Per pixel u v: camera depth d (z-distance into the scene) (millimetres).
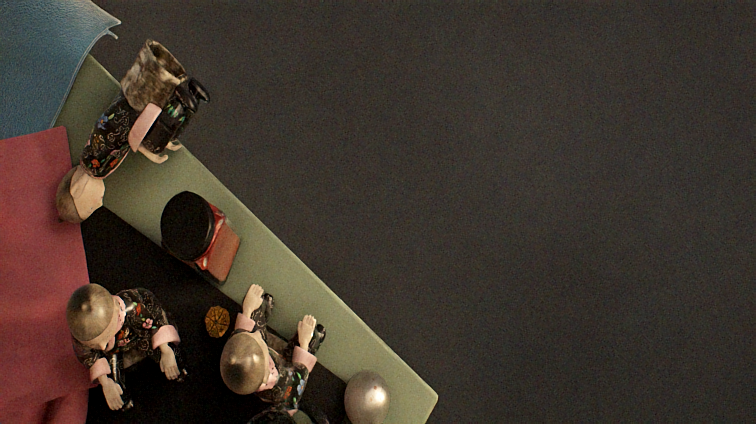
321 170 1546
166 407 707
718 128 1563
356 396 673
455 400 1479
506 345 1495
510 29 1593
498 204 1537
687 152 1555
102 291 576
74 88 757
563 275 1516
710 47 1589
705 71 1581
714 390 1483
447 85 1574
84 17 769
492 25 1595
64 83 749
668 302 1509
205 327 718
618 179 1546
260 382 573
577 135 1559
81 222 737
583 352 1493
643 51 1587
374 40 1589
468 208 1536
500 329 1500
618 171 1548
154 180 743
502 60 1583
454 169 1548
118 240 730
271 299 714
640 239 1528
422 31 1592
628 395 1481
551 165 1550
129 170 745
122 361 664
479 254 1522
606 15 1599
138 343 660
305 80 1575
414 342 1495
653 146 1557
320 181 1543
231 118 1562
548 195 1540
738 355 1494
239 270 730
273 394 601
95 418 705
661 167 1550
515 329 1500
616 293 1511
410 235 1527
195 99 727
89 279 724
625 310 1506
